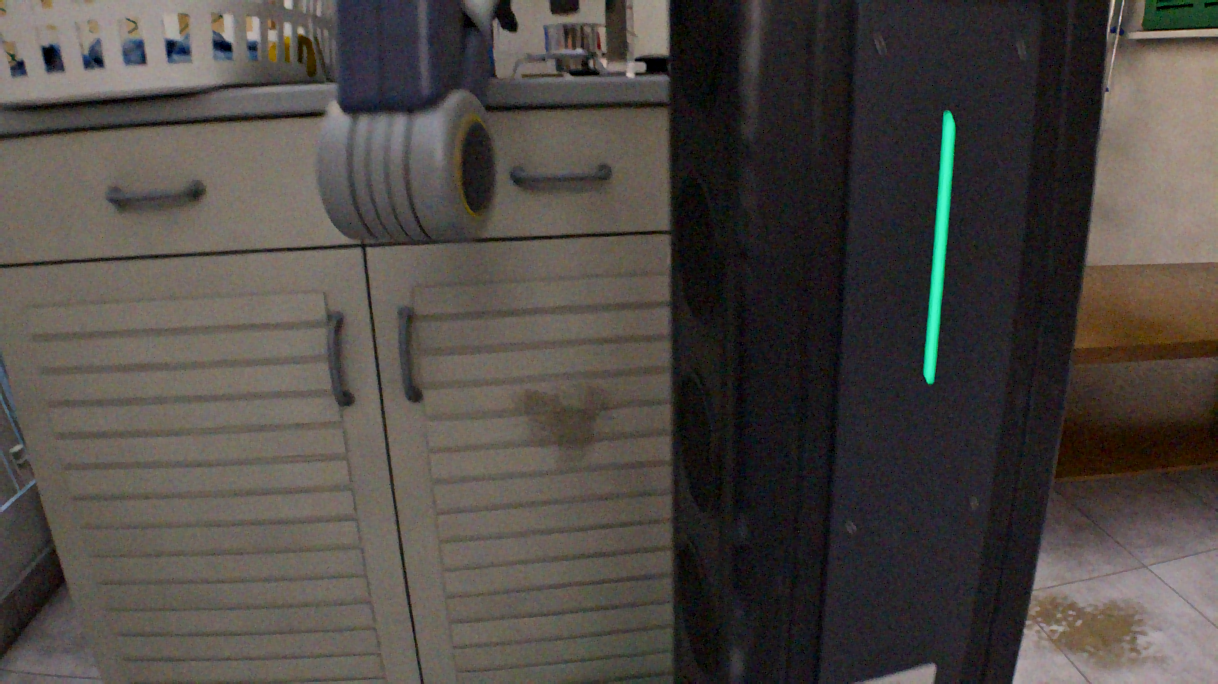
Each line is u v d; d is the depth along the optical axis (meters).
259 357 0.821
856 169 0.249
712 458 0.301
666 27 1.336
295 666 0.926
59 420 0.801
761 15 0.231
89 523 0.837
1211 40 2.341
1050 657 1.157
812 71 0.241
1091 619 1.234
